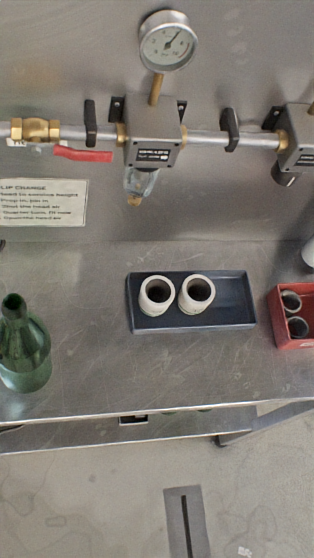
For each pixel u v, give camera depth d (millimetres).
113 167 776
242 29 568
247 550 1650
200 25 557
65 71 595
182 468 1724
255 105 684
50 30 542
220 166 805
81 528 1586
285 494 1753
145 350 910
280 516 1718
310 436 1862
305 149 663
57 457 1663
